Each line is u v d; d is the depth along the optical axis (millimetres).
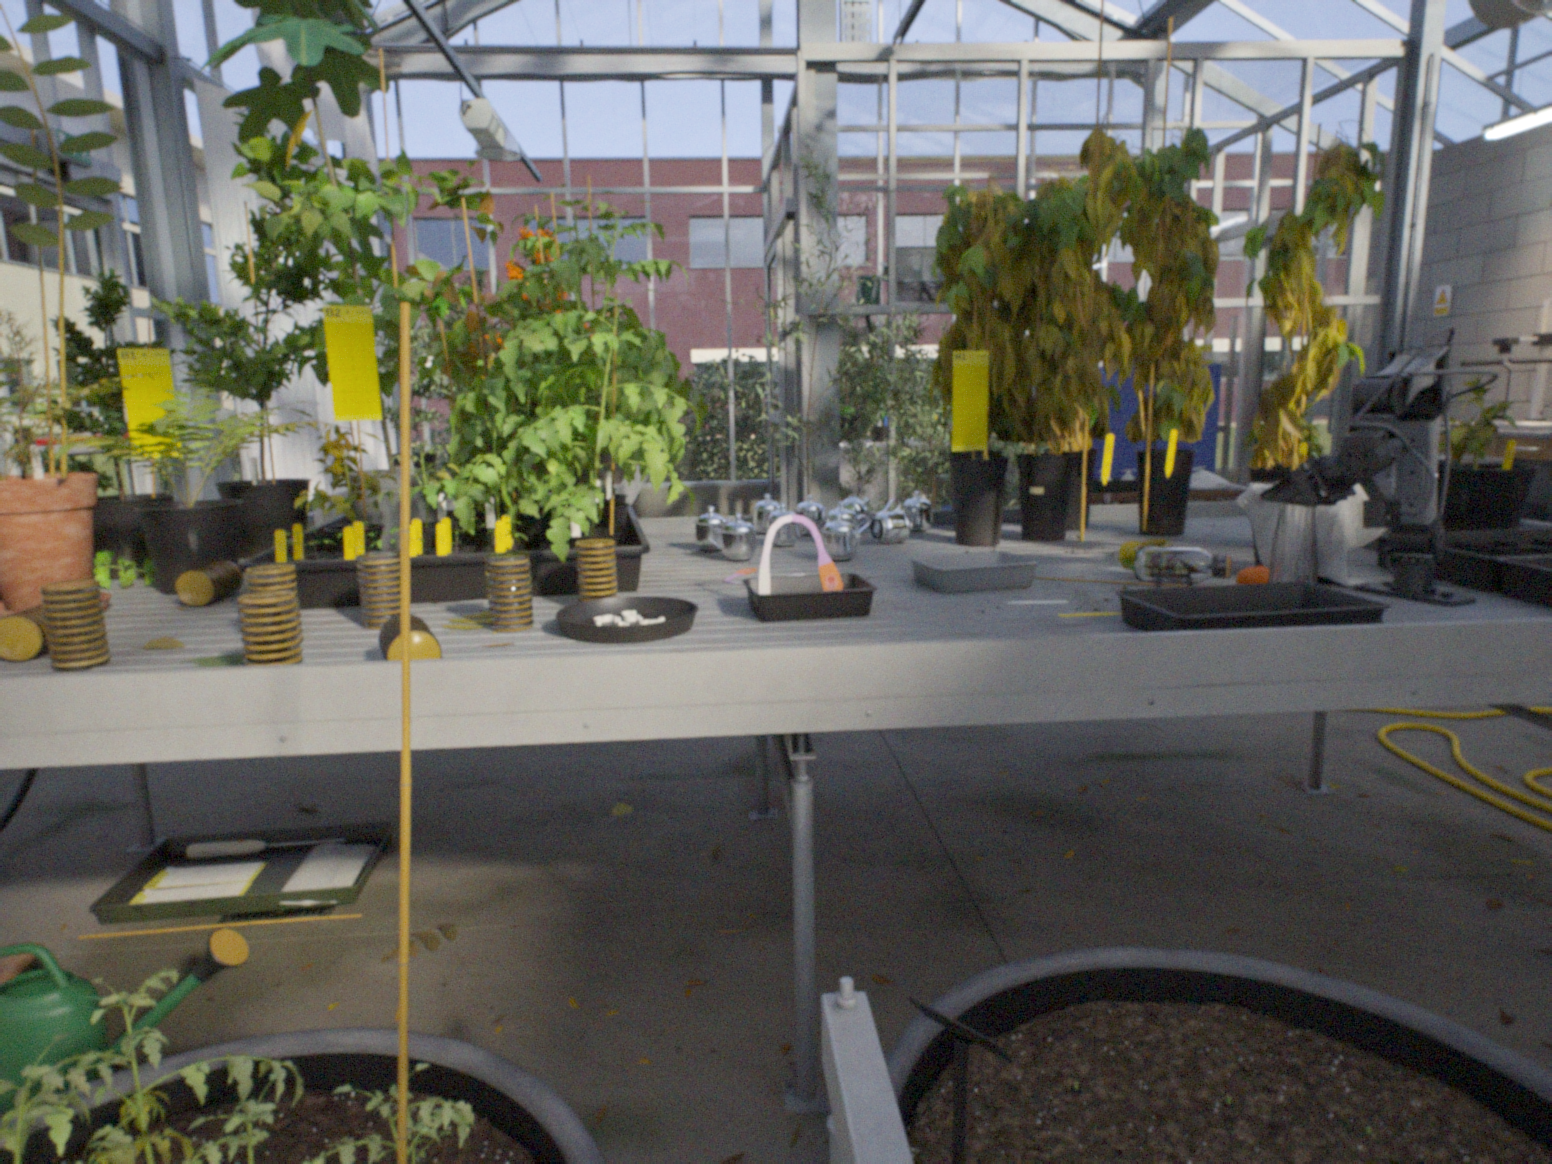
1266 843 2587
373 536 2328
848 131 6264
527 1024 1900
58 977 1713
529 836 2714
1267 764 3123
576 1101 1690
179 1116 1221
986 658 1457
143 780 2675
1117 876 2425
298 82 2454
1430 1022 1256
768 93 7536
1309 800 2849
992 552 2206
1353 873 2422
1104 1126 1168
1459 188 7153
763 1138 1597
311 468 5763
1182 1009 1387
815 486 5209
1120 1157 1132
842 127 6256
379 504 2577
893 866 2497
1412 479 1825
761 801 2800
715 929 2220
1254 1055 1291
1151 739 3363
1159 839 2619
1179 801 2857
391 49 7058
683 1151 1573
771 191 7024
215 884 2477
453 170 2644
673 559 2537
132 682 1378
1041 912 2265
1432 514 1837
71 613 1558
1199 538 2700
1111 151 2306
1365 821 2707
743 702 1443
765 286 7779
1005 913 2263
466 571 2040
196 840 2652
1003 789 2965
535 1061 1794
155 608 2053
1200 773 3060
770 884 2418
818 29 4839
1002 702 1471
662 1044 1832
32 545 1899
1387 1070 1262
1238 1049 1305
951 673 1457
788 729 1455
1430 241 7440
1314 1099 1218
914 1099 1216
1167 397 2631
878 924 2227
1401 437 1590
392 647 1442
